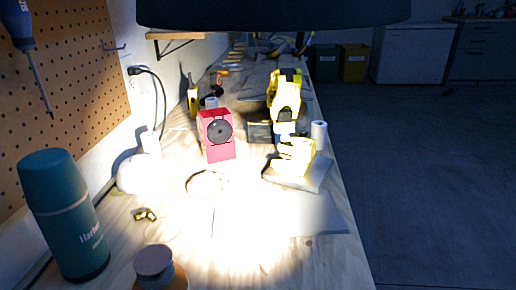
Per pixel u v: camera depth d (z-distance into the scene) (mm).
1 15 392
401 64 4149
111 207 640
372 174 2311
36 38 484
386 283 1460
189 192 668
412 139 2817
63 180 403
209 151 771
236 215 606
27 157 405
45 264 501
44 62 501
